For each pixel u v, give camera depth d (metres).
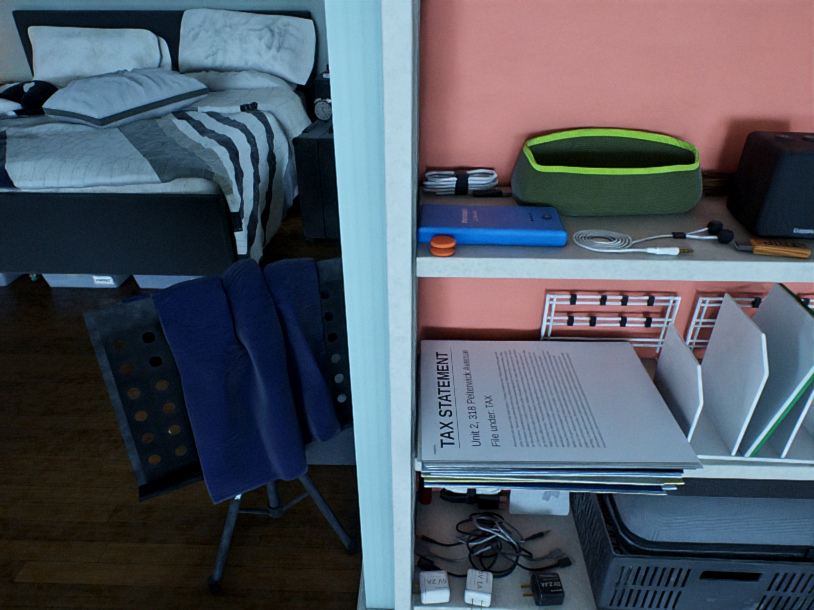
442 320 0.765
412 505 0.704
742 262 0.483
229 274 0.987
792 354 0.576
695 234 0.535
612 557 0.702
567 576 0.805
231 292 0.977
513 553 0.806
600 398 0.634
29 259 2.284
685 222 0.562
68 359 2.056
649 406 0.622
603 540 0.737
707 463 0.612
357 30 0.590
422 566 0.811
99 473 1.576
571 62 0.592
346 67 0.609
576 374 0.673
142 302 0.940
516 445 0.569
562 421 0.600
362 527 1.009
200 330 0.967
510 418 0.605
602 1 0.562
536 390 0.646
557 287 0.733
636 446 0.567
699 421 0.663
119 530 1.412
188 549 1.364
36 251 2.264
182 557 1.345
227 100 3.229
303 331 1.035
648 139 0.612
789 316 0.592
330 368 1.142
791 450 0.622
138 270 2.295
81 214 2.173
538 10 0.568
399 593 0.740
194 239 2.214
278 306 1.031
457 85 0.608
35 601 1.249
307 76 3.649
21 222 2.199
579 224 0.558
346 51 0.601
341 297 1.111
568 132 0.609
